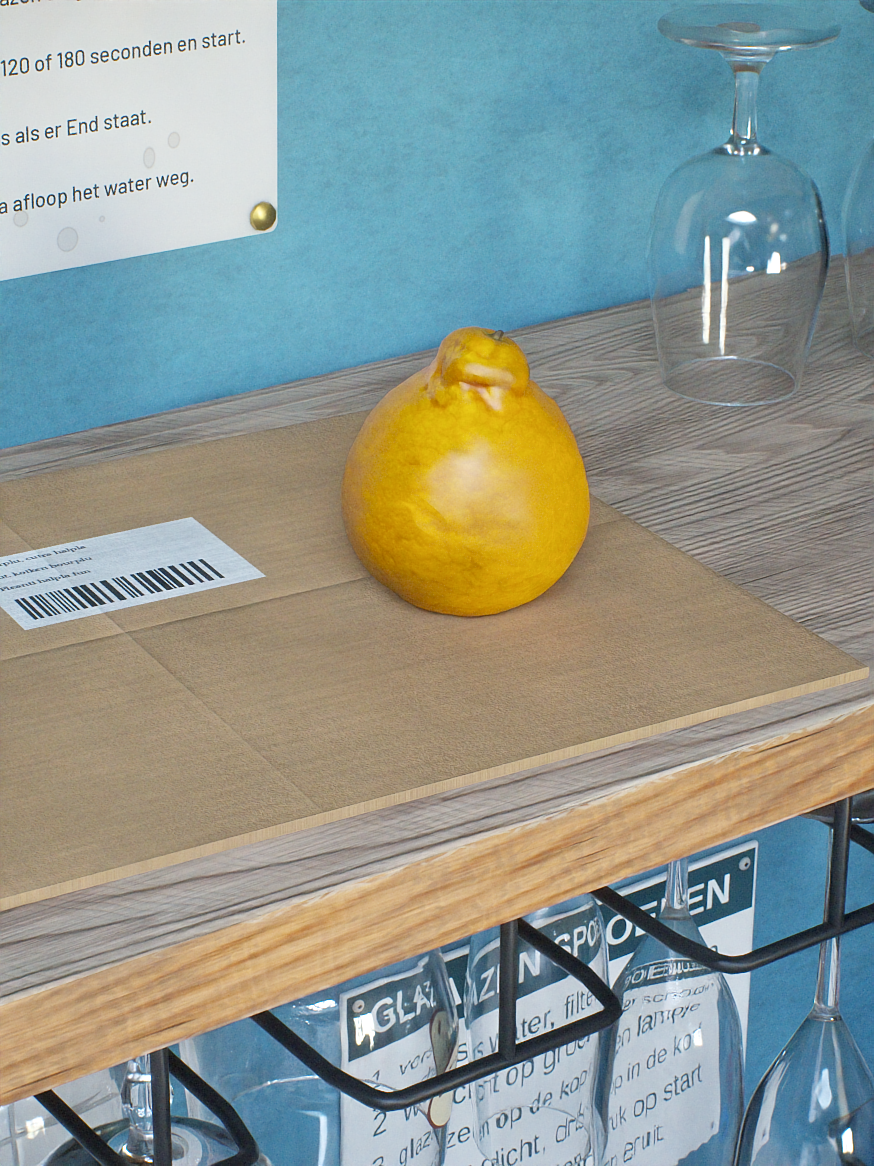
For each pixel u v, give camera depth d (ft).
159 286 3.153
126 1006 2.175
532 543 2.601
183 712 2.507
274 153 3.174
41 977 2.139
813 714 2.534
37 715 2.500
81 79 3.004
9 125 2.974
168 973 2.188
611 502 2.966
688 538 2.883
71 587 2.742
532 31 3.328
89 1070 2.176
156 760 2.426
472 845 2.330
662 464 3.061
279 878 2.272
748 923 4.073
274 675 2.573
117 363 3.156
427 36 3.245
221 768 2.414
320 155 3.216
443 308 3.392
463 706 2.520
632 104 3.452
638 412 3.200
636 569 2.787
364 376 3.299
